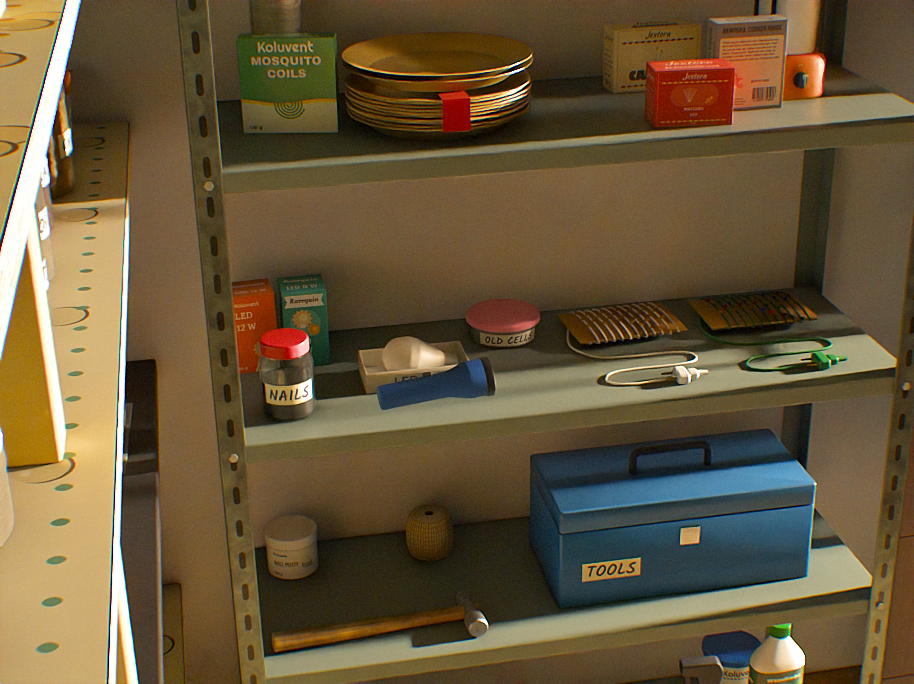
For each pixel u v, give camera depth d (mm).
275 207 2160
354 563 2323
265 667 2076
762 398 2030
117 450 1156
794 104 1999
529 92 1928
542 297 2302
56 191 1731
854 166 2318
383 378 2034
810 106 1987
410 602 2219
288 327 2096
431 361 2056
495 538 2384
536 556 2318
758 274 2361
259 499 2346
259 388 2062
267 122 1906
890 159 2325
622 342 2185
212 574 2383
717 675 2306
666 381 2058
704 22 2176
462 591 2206
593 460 2274
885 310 2434
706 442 2240
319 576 2290
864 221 2360
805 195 2317
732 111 1902
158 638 1548
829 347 2149
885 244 2384
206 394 2256
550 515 2195
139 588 1636
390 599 2228
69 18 1071
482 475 2408
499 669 2570
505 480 2421
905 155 2327
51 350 1117
